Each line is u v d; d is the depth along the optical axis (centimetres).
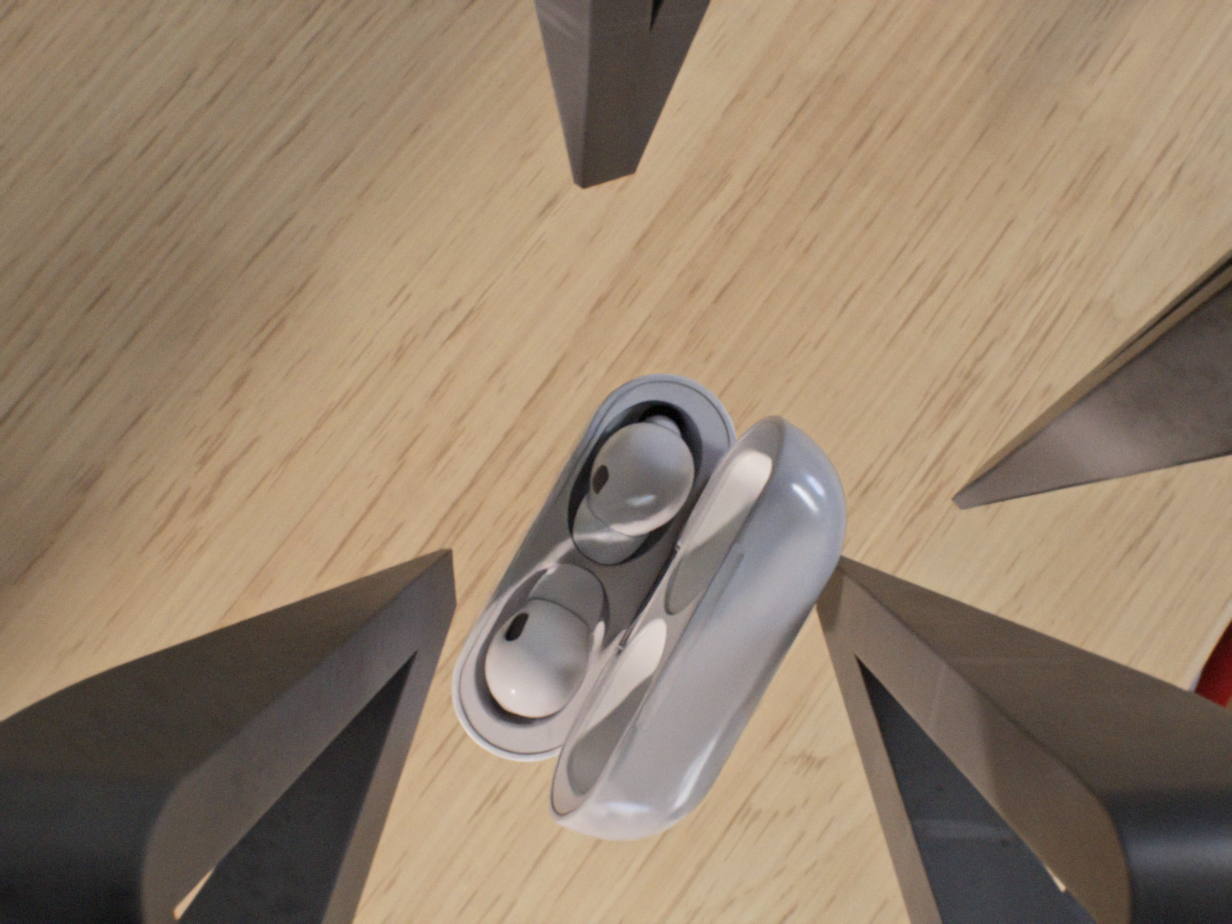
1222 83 23.0
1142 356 7.6
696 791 12.6
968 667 9.7
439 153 23.2
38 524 21.6
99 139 23.5
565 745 14.1
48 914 6.9
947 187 22.6
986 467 10.0
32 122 23.7
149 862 6.9
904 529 21.0
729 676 12.4
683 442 13.7
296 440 21.8
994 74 23.2
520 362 22.0
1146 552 20.8
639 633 13.7
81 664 20.9
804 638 20.6
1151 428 7.9
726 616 12.3
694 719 12.4
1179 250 22.2
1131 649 20.4
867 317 22.0
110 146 23.5
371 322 22.3
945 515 21.1
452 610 14.5
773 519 12.3
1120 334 21.8
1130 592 20.6
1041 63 23.2
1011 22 23.5
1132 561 20.8
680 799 12.5
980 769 9.2
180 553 21.4
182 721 8.3
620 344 22.1
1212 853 6.8
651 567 14.5
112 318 22.5
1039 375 21.7
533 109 23.3
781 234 22.5
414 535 21.3
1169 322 7.7
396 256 22.7
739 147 23.0
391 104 23.5
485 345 22.2
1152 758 7.7
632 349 22.0
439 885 19.8
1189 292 8.7
